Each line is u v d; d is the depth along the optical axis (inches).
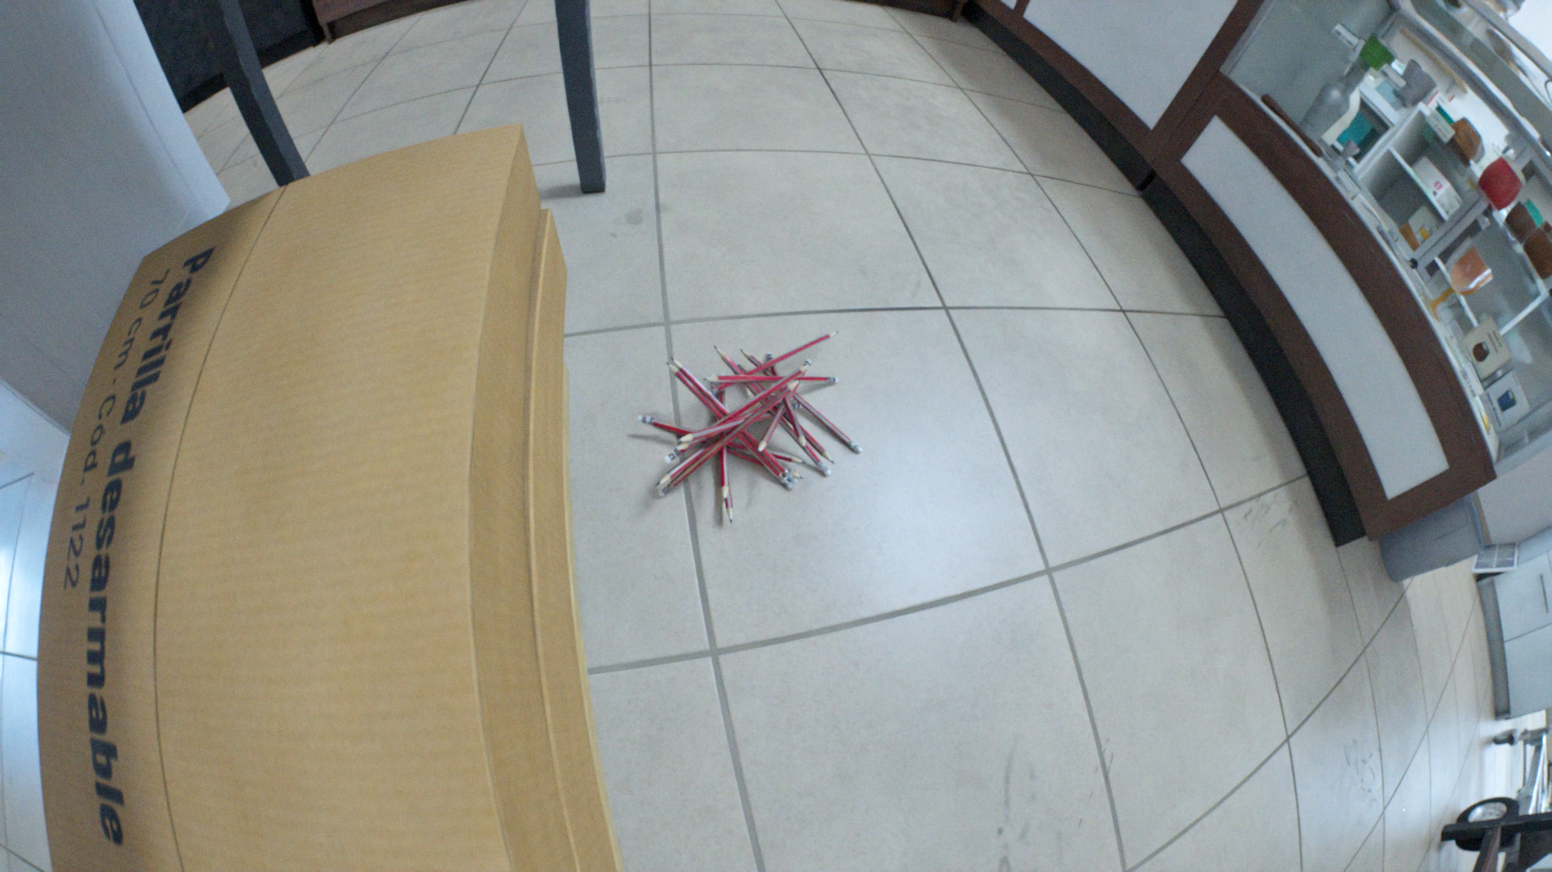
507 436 10.54
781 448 22.38
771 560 20.20
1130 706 19.82
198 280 8.24
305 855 4.43
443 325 9.13
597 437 21.06
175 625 5.11
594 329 23.38
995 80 47.28
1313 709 21.13
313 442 7.51
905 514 22.07
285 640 5.95
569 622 12.76
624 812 15.13
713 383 22.83
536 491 11.73
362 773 5.48
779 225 28.63
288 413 7.59
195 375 7.24
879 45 45.62
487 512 8.67
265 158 15.73
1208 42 27.37
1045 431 25.55
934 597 20.67
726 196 29.09
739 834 15.50
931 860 15.95
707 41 39.76
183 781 3.85
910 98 40.05
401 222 10.15
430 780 5.78
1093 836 16.93
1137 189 42.09
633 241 26.25
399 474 7.70
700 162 30.31
